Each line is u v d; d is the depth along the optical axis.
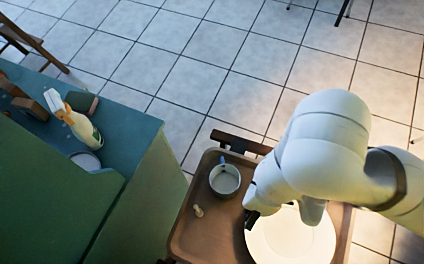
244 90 1.886
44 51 1.858
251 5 2.252
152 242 1.162
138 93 1.950
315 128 0.240
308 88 1.850
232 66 1.986
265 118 1.777
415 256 1.359
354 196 0.234
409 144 1.618
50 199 0.491
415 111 1.709
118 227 0.797
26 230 0.462
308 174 0.229
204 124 1.794
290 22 2.132
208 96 1.889
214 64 2.008
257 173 0.407
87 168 0.759
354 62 1.914
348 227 0.699
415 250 1.371
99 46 2.190
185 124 1.806
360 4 2.157
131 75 2.029
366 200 0.244
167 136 1.778
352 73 1.874
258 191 0.423
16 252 0.457
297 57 1.974
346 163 0.223
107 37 2.228
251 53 2.025
